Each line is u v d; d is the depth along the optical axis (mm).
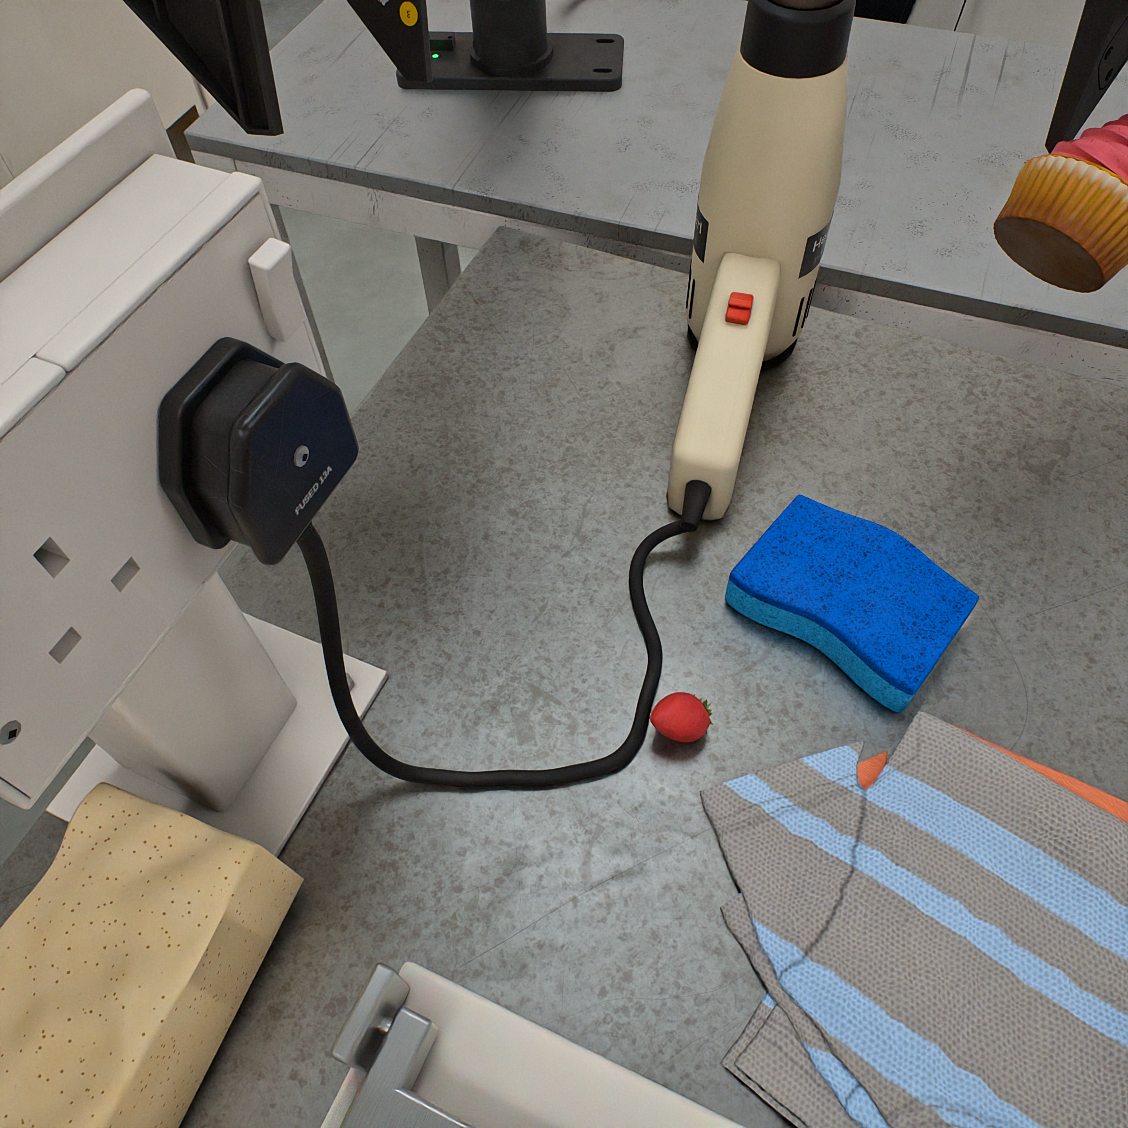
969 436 514
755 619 446
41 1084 289
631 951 365
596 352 559
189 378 222
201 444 223
